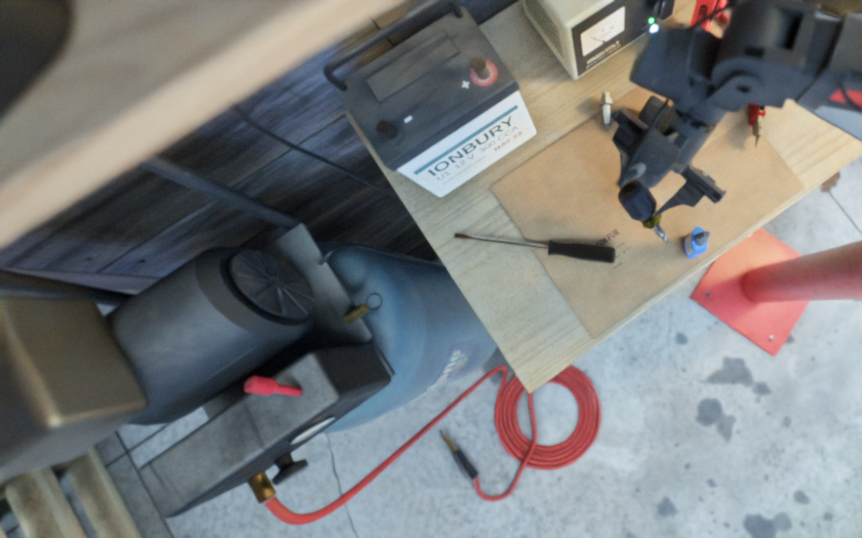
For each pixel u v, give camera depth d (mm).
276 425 493
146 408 450
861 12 664
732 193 628
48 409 375
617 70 656
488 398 1463
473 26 496
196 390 509
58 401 383
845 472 1438
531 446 1417
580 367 1477
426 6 458
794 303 1496
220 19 167
